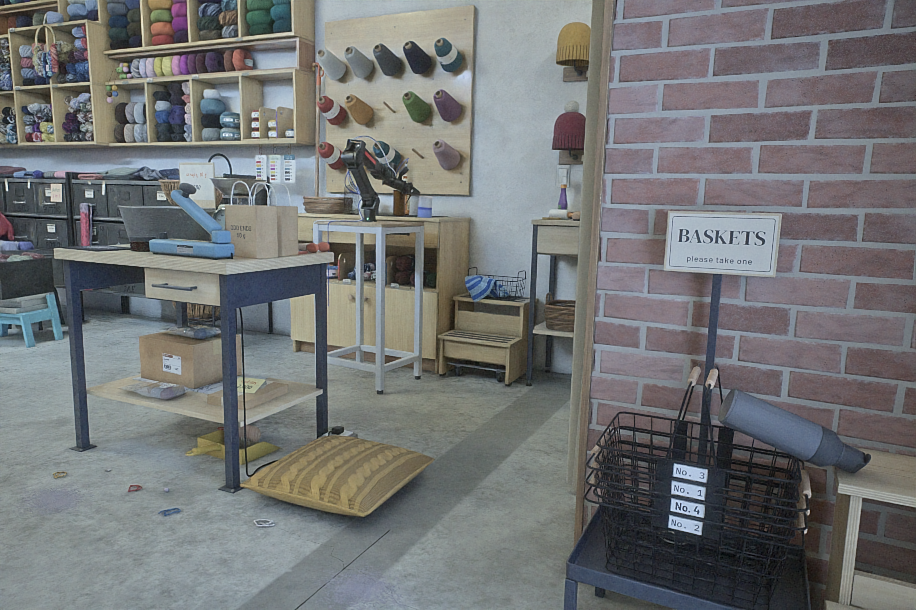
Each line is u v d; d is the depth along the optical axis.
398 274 3.667
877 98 1.268
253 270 2.076
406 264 3.655
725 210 1.408
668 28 1.411
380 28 3.845
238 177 4.142
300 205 4.308
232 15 4.111
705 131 1.405
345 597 1.563
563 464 2.384
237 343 2.620
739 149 1.379
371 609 1.519
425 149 3.822
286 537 1.830
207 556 1.728
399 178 3.430
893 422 1.325
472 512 2.000
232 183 2.336
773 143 1.353
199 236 2.445
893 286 1.296
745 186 1.383
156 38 4.402
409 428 2.720
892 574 1.366
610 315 1.544
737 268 1.374
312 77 4.094
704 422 1.449
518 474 2.287
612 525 1.298
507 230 3.699
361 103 3.824
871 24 1.255
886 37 1.248
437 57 3.569
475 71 3.657
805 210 1.344
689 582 1.299
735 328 1.428
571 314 3.279
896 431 1.325
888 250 1.291
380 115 3.923
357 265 3.570
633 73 1.450
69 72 4.712
